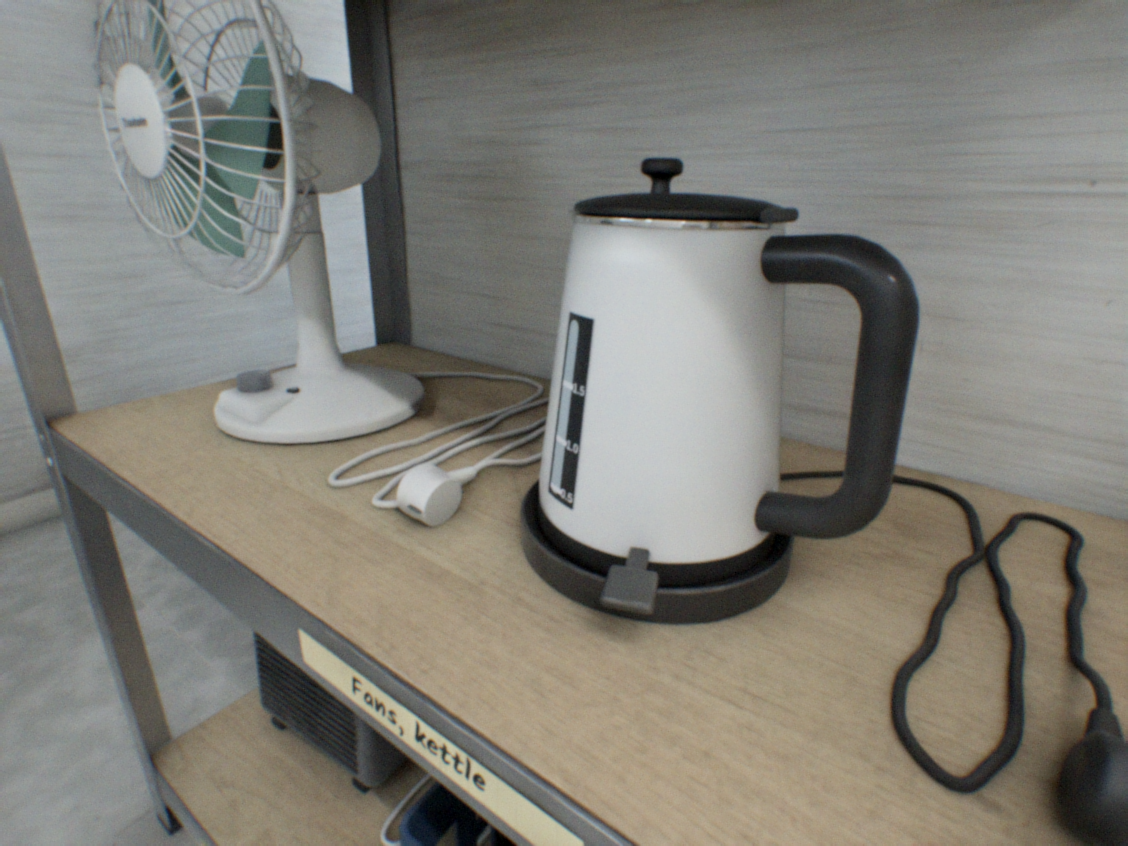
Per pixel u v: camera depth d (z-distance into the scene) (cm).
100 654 104.4
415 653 30.5
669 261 28.9
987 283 46.6
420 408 63.9
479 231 76.1
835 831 22.5
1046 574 38.1
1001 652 31.5
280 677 72.7
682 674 29.6
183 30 145.8
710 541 32.7
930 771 24.5
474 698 27.9
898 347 26.7
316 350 59.5
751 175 54.8
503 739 25.9
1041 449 47.4
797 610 34.3
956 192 46.2
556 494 35.5
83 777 83.0
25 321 56.1
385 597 34.6
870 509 29.4
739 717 27.2
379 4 74.8
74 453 53.3
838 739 26.3
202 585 42.2
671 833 22.3
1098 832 20.9
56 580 123.3
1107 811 20.6
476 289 79.2
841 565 38.5
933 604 35.0
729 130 54.8
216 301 165.8
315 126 44.4
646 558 32.0
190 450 52.8
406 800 69.1
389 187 82.8
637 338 30.2
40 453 141.4
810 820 22.8
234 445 54.0
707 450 31.3
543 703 27.8
